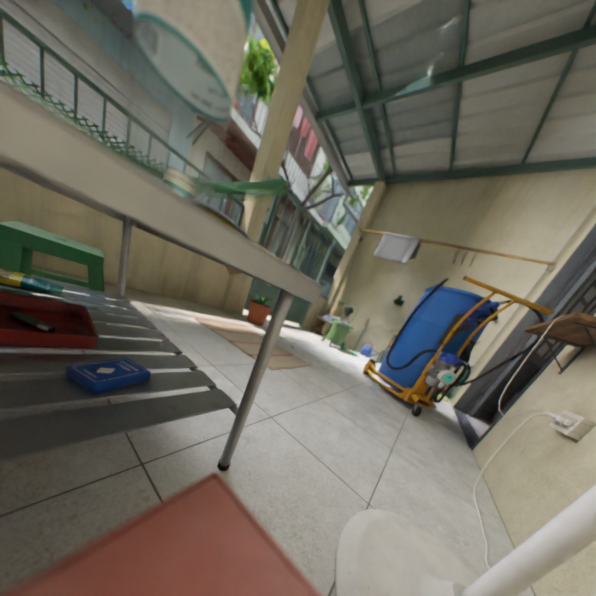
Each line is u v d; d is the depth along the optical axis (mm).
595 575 423
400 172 3053
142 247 1483
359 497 559
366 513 496
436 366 1367
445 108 2110
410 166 2925
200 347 1058
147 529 113
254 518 141
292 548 380
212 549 116
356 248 3471
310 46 1564
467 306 1372
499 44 1598
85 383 316
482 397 2247
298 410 865
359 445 805
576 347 954
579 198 2235
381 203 3362
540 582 505
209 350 1070
